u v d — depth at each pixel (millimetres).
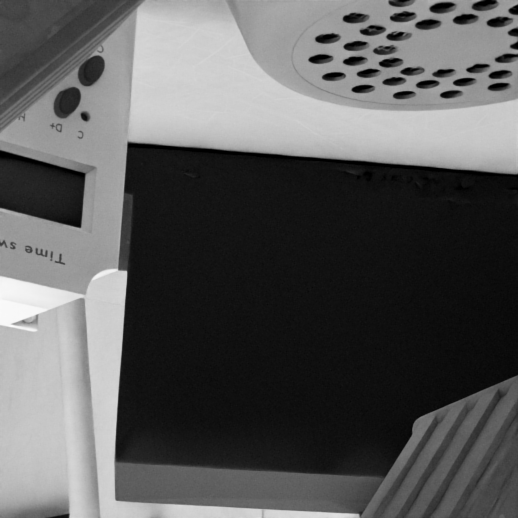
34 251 349
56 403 1410
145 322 509
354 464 505
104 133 366
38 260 349
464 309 523
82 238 357
